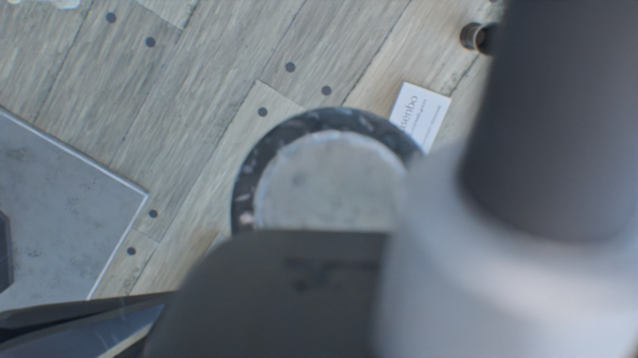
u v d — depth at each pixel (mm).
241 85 570
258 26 551
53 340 169
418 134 572
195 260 636
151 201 612
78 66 565
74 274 628
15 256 621
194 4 545
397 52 558
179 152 594
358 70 564
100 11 547
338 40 555
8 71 567
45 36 556
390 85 569
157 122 583
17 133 575
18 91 574
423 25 550
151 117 582
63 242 615
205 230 623
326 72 565
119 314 184
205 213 617
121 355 203
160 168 600
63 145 583
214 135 588
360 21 549
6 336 191
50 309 195
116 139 590
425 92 558
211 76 567
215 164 598
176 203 613
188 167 599
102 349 178
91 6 546
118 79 569
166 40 556
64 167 587
